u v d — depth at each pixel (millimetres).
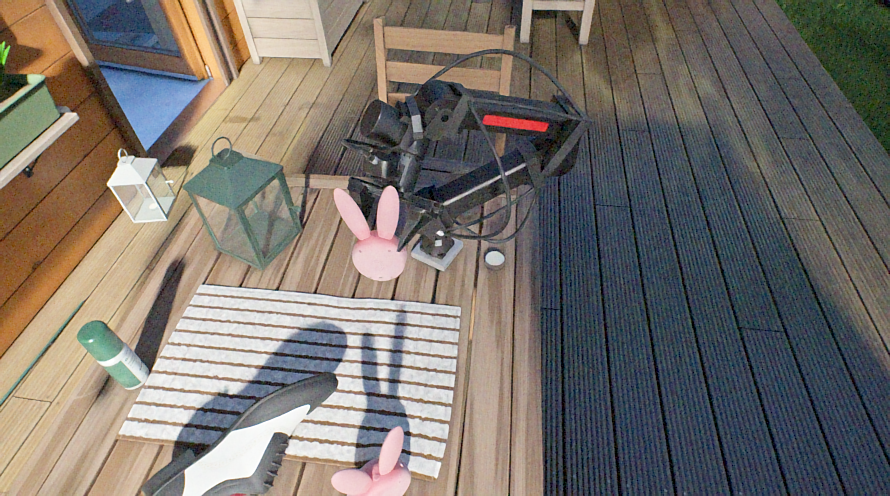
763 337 1710
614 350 1703
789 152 2375
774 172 2280
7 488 1488
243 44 3208
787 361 1646
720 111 2627
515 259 1041
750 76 2845
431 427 798
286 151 2574
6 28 1731
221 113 2834
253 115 2810
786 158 2343
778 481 1401
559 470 1448
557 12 3532
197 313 972
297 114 2794
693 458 1455
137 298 1009
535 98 2793
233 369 885
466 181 939
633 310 1809
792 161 2327
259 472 713
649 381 1622
